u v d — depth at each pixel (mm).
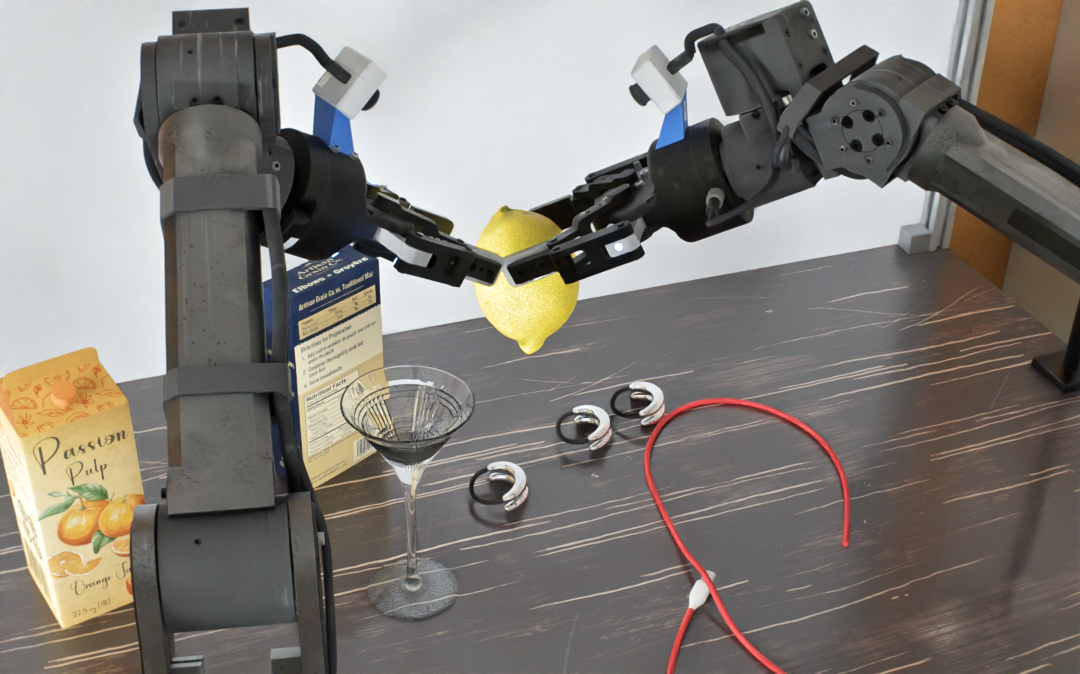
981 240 2732
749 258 1726
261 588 641
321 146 879
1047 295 2704
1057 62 2556
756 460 1418
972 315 1668
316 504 698
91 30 1287
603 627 1214
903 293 1704
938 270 1755
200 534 641
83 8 1273
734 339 1603
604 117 1547
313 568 643
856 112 876
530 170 1546
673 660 1177
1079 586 1276
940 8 1644
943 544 1320
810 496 1374
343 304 1287
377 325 1333
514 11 1443
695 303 1665
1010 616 1241
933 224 1775
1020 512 1363
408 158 1482
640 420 1467
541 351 1568
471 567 1271
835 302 1680
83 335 1441
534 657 1181
